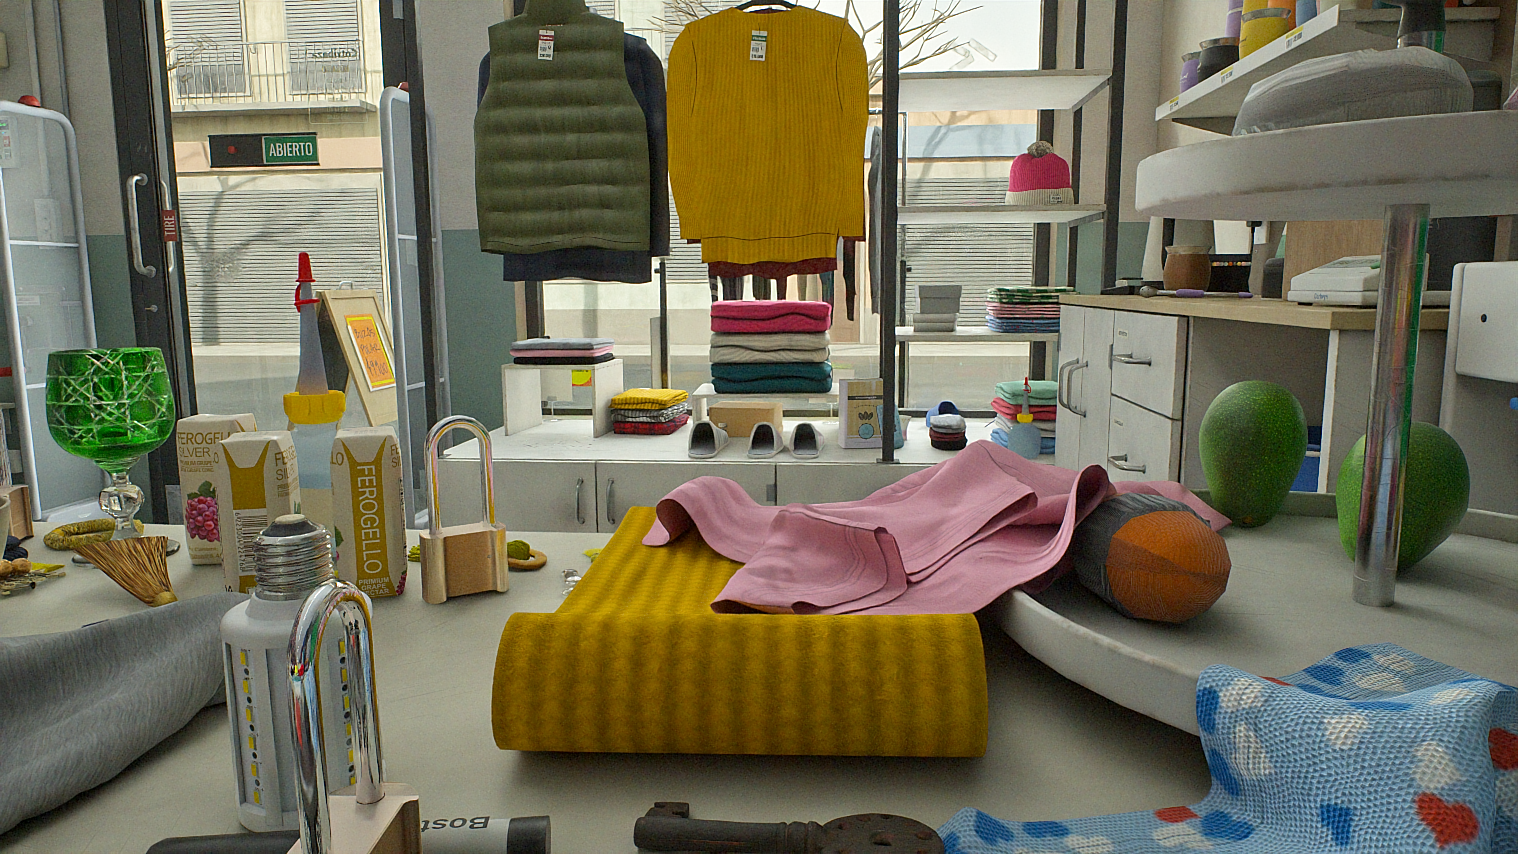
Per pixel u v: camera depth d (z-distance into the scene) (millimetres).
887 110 2314
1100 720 415
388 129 2743
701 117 2567
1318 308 1090
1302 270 1447
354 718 272
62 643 415
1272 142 370
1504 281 892
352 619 266
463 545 577
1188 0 2678
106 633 426
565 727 360
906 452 2585
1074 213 2396
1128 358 1624
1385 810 276
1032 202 2454
